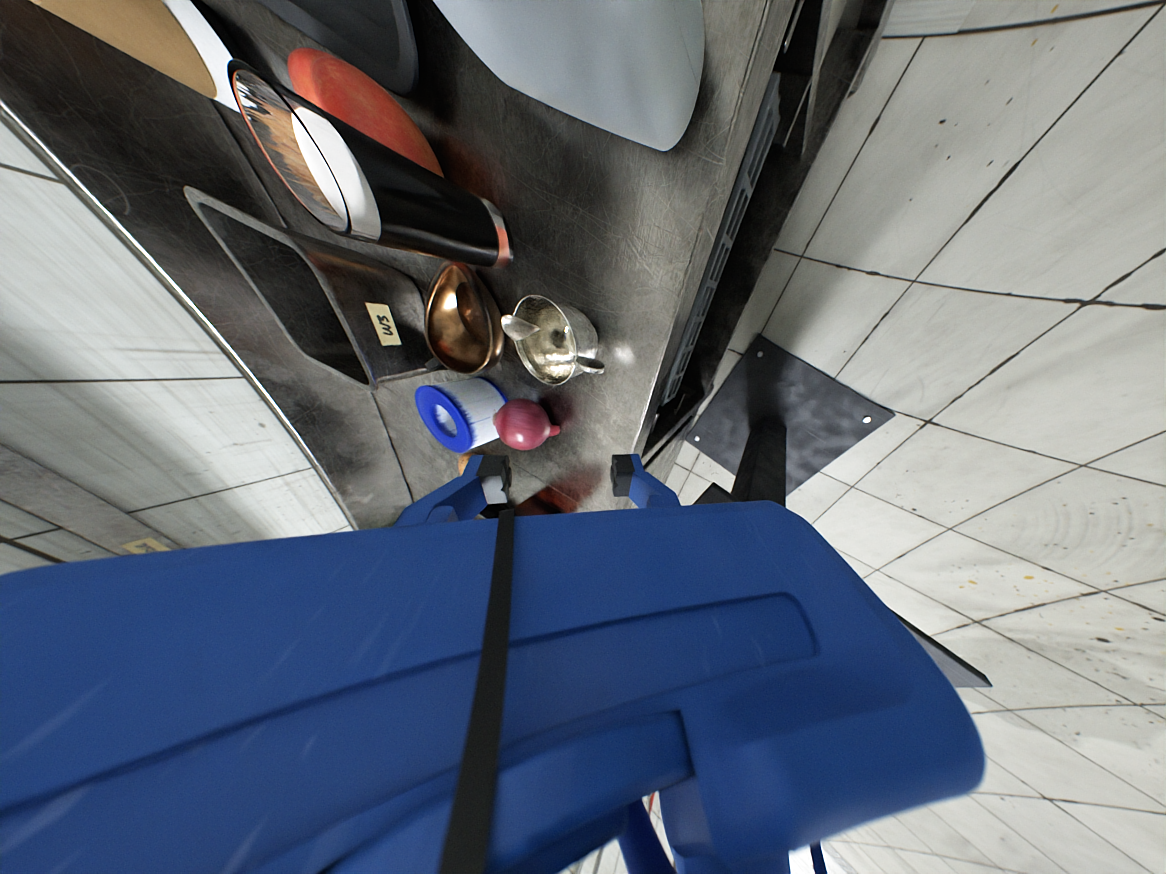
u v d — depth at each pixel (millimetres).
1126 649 1009
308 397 560
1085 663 1067
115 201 402
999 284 755
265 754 52
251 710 54
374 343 391
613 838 53
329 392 578
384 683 58
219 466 543
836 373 944
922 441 936
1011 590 1041
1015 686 1192
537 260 313
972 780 56
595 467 425
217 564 70
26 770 51
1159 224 681
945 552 1061
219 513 574
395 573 71
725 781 51
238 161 436
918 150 723
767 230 727
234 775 51
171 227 423
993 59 668
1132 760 1158
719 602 78
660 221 245
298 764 52
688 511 103
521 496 563
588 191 261
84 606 64
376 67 285
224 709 54
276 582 67
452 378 482
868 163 753
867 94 724
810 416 1022
